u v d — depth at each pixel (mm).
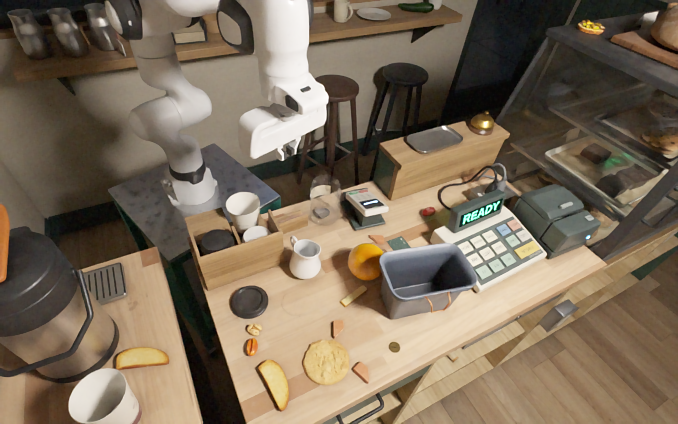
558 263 1071
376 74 2474
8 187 1762
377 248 947
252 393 777
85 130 1870
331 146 2221
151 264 982
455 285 909
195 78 1946
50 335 652
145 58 971
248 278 971
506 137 1250
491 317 936
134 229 1519
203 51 1619
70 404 623
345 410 870
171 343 839
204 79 1972
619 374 1808
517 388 1731
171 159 1214
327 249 1054
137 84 1836
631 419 1668
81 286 667
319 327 888
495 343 1384
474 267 993
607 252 1074
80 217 2167
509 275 1004
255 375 802
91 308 668
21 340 629
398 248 1071
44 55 1450
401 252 886
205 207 1341
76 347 651
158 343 837
